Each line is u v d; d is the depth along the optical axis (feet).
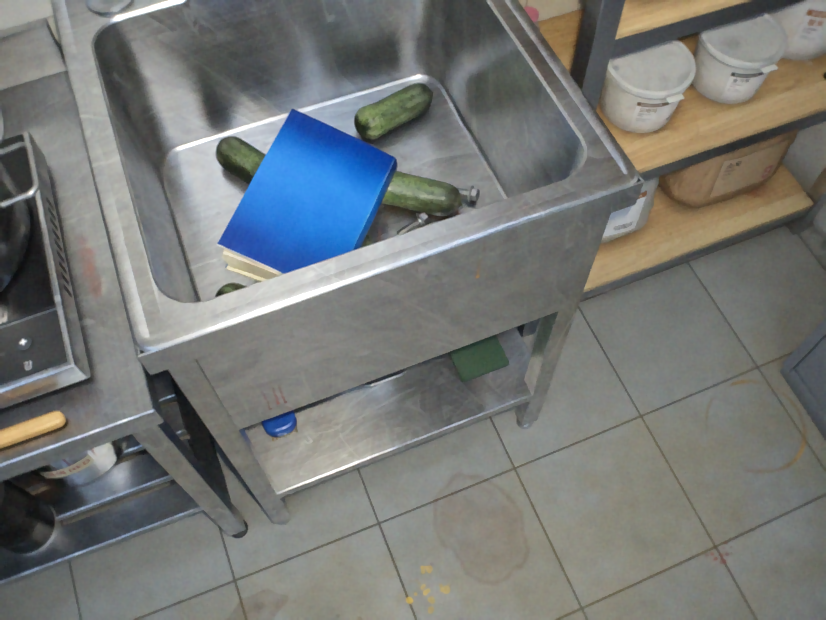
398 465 5.296
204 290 3.739
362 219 3.583
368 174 3.663
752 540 5.024
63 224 3.402
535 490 5.204
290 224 3.476
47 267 3.032
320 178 3.588
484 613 4.826
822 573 4.913
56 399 2.998
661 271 6.035
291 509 5.153
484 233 2.844
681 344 5.722
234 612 4.836
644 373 5.612
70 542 4.501
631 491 5.194
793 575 4.911
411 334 3.332
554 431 5.404
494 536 5.058
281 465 4.624
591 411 5.473
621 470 5.265
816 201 5.797
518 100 3.498
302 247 3.456
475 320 3.465
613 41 3.342
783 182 5.912
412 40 4.197
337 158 3.644
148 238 2.940
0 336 2.887
